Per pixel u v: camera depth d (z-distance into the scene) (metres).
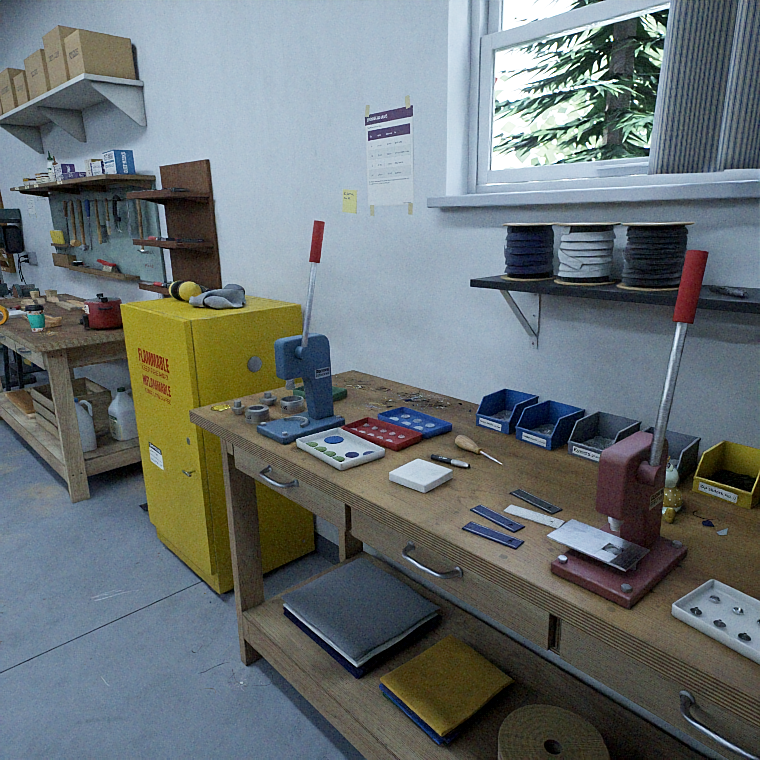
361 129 1.947
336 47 1.959
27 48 4.216
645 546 0.993
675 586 0.931
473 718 1.515
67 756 1.720
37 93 3.444
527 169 1.639
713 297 1.104
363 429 1.609
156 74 2.908
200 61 2.591
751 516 1.134
